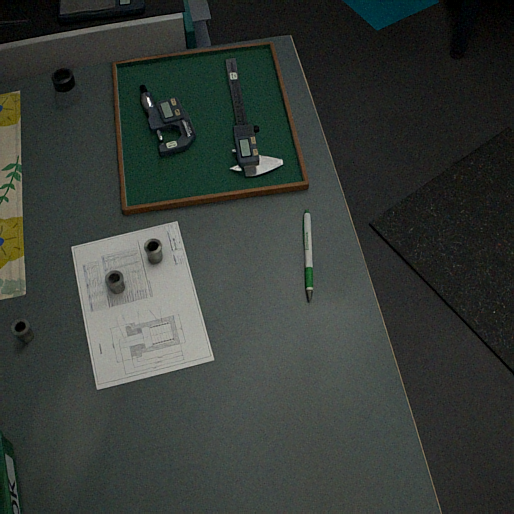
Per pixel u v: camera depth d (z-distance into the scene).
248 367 0.870
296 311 0.908
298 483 0.804
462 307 1.857
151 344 0.880
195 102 1.065
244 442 0.825
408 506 0.793
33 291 0.913
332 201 0.989
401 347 1.810
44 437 0.821
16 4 1.177
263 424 0.836
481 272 1.908
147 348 0.877
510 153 2.109
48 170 1.006
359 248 0.954
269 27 2.357
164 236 0.955
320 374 0.868
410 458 0.820
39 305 0.903
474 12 2.132
